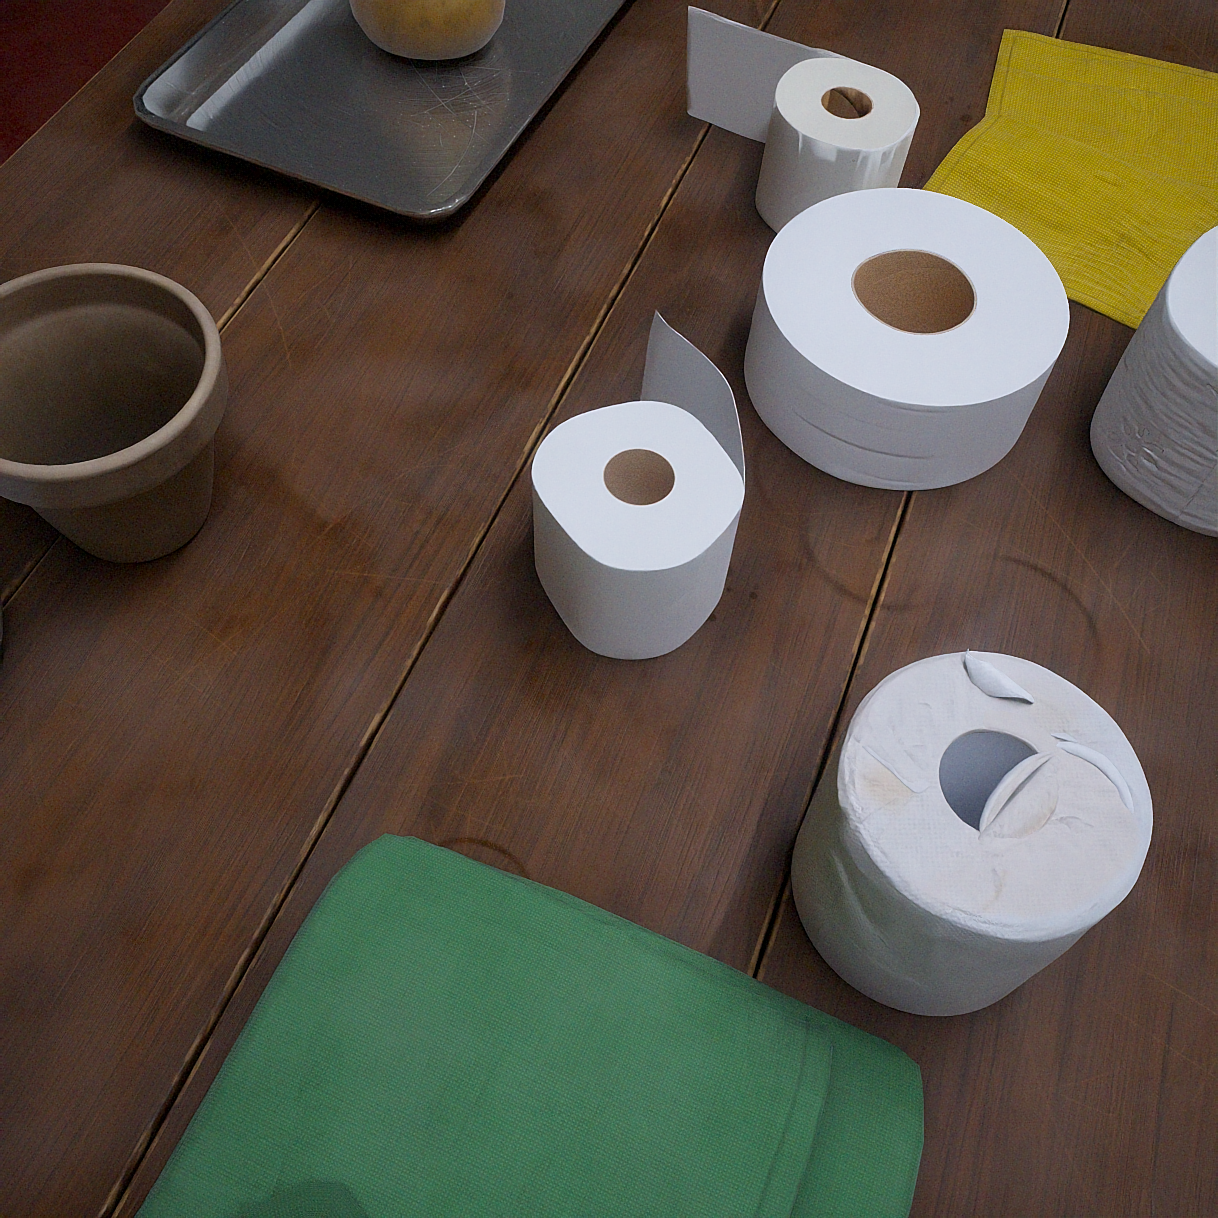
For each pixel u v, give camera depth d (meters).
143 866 0.473
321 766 0.499
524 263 0.661
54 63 2.019
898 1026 0.451
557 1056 0.412
